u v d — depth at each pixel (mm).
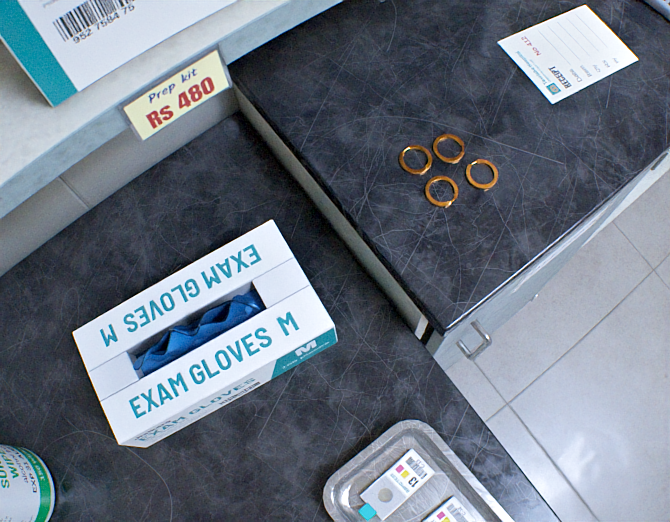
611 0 627
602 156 547
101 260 627
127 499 533
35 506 489
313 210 637
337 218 593
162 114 318
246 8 309
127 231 639
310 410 561
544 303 1466
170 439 555
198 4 296
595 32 606
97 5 254
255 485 536
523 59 592
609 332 1429
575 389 1382
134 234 637
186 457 548
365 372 572
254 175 656
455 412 554
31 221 601
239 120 684
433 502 520
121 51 290
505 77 585
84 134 291
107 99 291
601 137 555
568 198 532
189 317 533
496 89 579
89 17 257
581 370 1398
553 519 510
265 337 517
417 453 538
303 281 535
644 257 1497
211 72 316
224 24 306
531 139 557
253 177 655
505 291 650
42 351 592
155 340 536
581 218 524
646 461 1301
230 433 556
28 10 230
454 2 627
